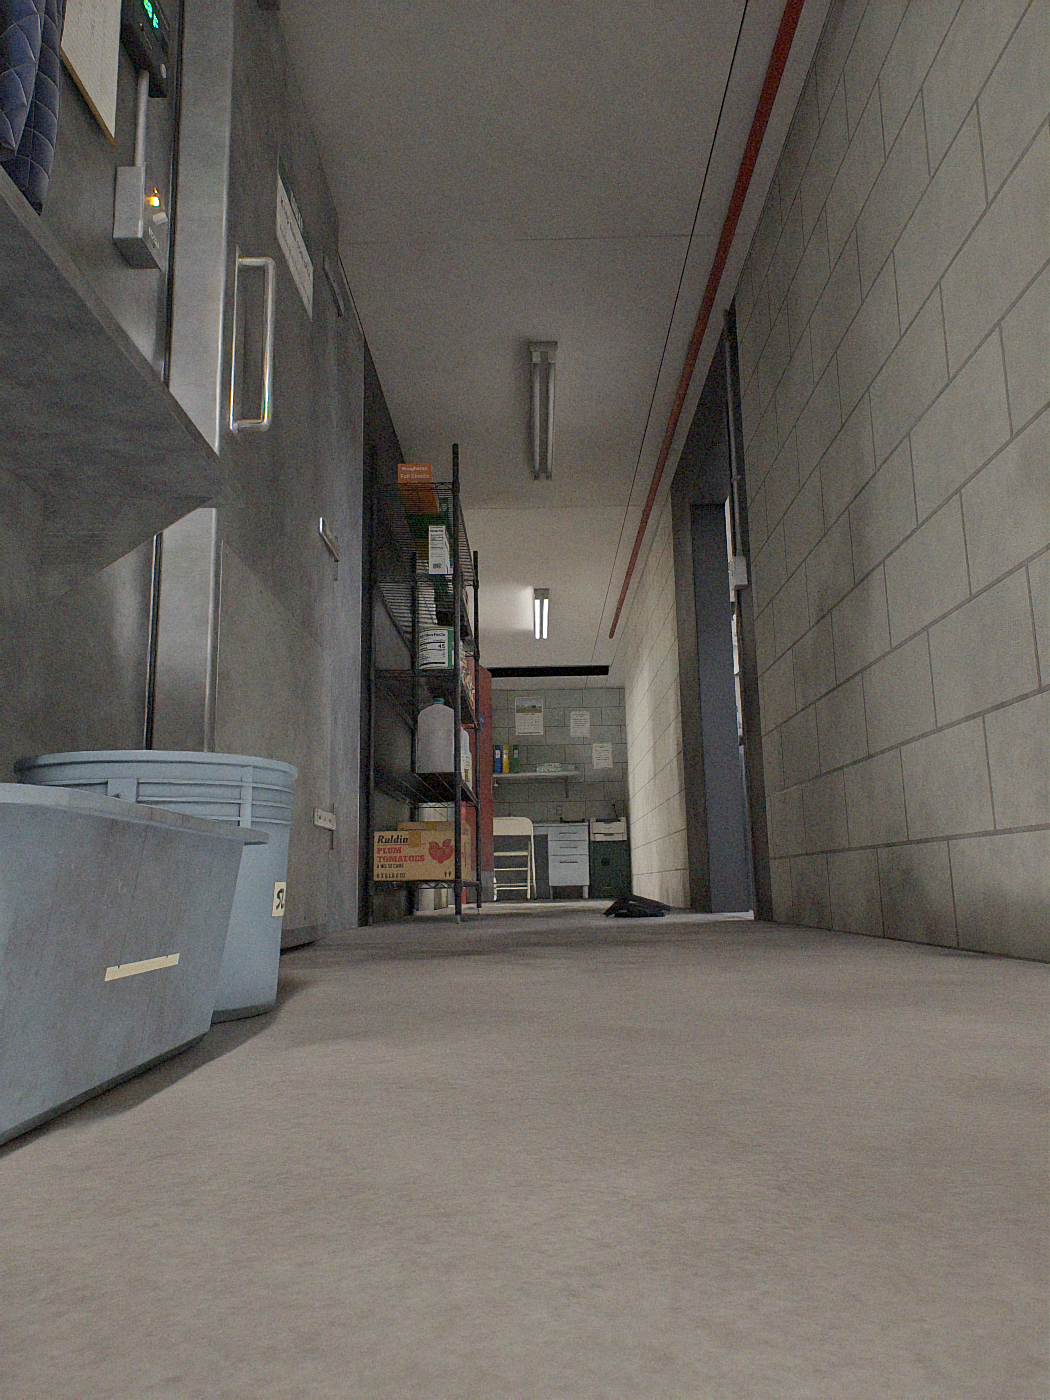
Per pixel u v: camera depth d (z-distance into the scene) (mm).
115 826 610
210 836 805
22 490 1283
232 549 1806
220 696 1712
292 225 2328
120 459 1220
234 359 1827
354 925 3504
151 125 1763
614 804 10801
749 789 3645
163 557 1708
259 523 1988
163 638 1682
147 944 693
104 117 1519
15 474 1259
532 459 5069
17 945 506
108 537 1329
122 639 1580
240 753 1821
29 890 511
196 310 1792
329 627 2646
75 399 1072
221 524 1745
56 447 1185
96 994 616
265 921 1094
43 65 1157
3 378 1027
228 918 891
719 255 3398
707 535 4804
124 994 663
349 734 3480
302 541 2357
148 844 669
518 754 10678
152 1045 733
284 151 2276
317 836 2442
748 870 4813
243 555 1873
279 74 2250
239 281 1871
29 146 1135
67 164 1436
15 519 1264
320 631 2534
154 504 1337
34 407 1088
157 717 1657
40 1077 554
